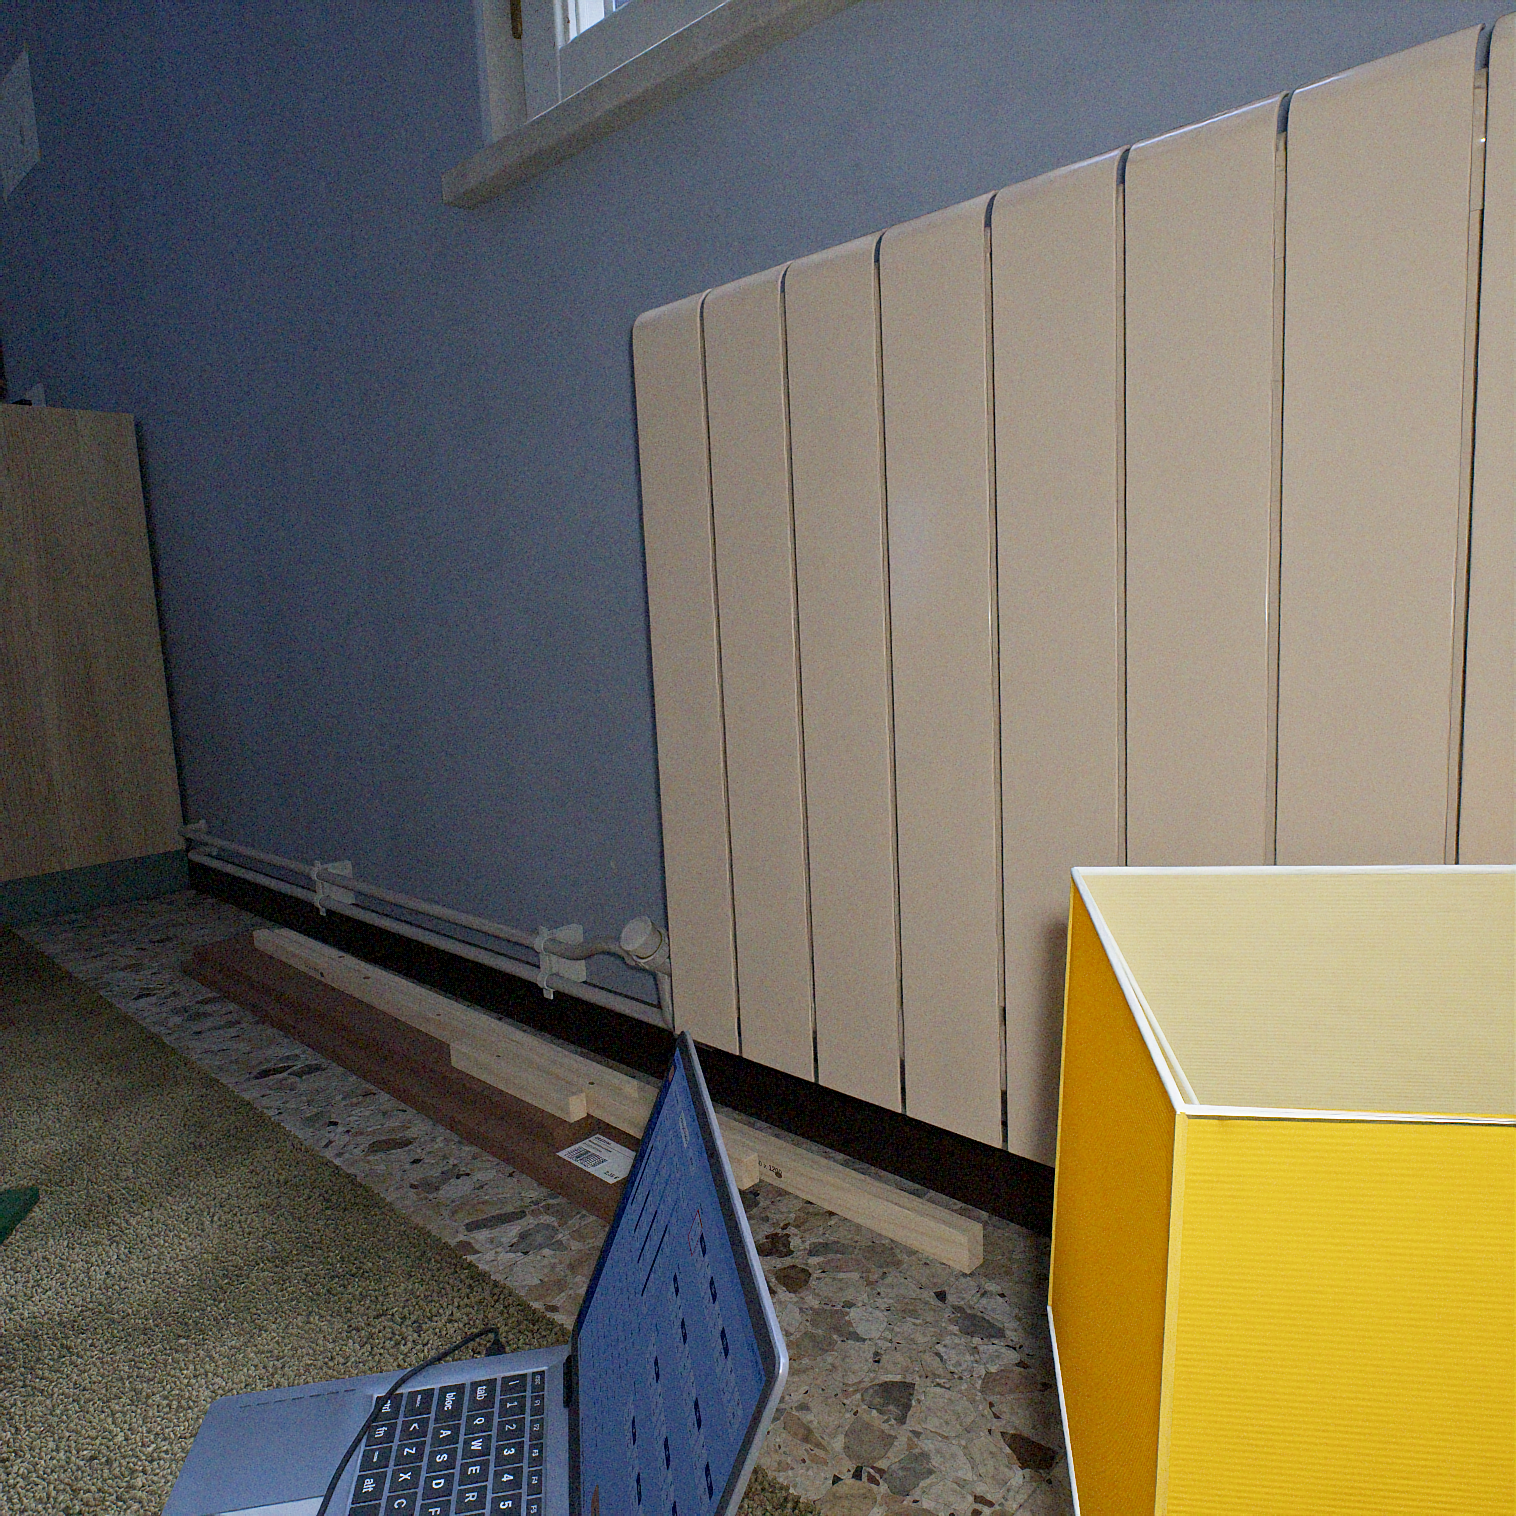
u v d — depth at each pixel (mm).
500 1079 1039
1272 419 555
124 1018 1352
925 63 774
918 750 704
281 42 1424
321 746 1622
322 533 1528
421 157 1232
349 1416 634
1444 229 471
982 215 624
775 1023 833
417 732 1414
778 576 769
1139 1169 215
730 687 818
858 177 826
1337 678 525
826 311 709
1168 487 569
